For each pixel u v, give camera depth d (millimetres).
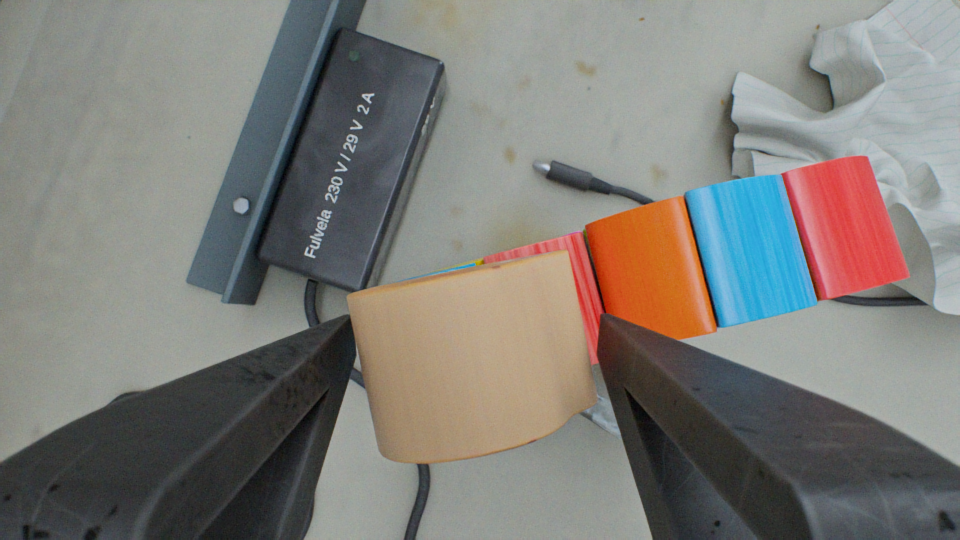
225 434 86
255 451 96
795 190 163
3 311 404
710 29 417
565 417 128
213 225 404
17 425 399
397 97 374
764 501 78
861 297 402
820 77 415
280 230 369
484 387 118
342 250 369
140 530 69
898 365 403
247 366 109
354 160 372
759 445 82
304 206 370
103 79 413
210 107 412
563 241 166
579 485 398
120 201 408
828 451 80
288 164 373
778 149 382
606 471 398
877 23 416
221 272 402
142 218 408
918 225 353
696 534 108
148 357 402
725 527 109
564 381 131
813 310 405
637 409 126
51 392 401
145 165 410
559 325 133
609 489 398
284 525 110
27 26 415
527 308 123
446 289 118
